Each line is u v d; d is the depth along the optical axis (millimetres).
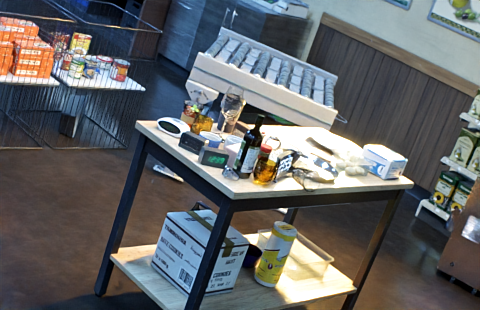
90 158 4771
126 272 3211
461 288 4788
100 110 5666
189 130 3104
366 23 6522
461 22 5891
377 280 4490
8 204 3869
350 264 4577
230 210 2802
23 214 3826
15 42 4350
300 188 2997
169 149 2970
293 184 3012
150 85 6704
